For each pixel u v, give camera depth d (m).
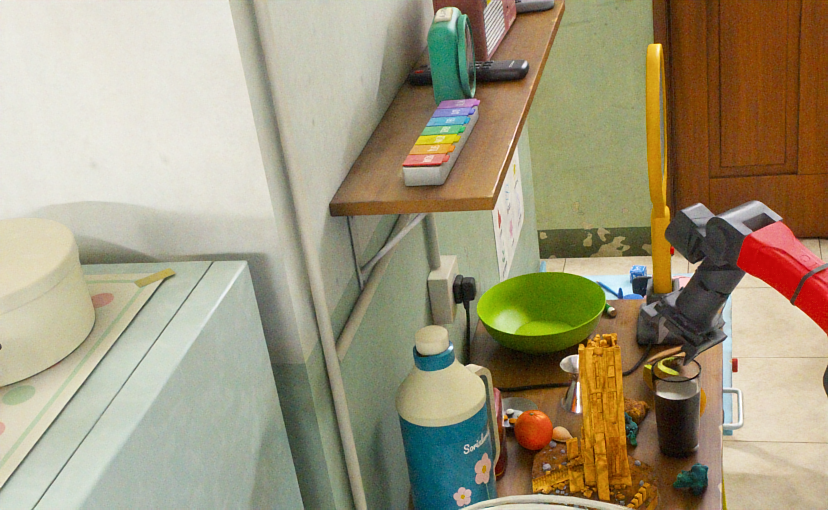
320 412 1.406
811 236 3.871
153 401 1.043
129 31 1.203
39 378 1.106
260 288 1.320
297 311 1.333
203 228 1.301
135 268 1.283
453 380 1.569
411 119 1.629
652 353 2.073
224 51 1.183
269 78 1.244
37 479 0.966
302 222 1.322
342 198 1.441
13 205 1.361
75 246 1.149
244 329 1.239
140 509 1.019
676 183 3.910
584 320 2.170
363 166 1.516
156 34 1.195
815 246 3.832
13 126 1.304
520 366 2.115
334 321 1.458
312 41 1.387
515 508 0.943
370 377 1.602
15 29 1.240
